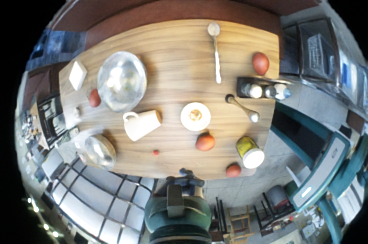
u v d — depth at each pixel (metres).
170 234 0.061
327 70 0.417
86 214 0.380
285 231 1.471
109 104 0.318
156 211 0.087
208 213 0.103
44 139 0.466
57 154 1.430
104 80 0.293
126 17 0.381
